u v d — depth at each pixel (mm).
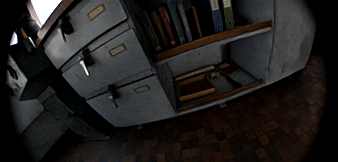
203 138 513
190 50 397
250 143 379
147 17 386
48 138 698
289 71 439
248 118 486
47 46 301
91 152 656
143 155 542
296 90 428
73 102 559
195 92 698
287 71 432
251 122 459
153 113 580
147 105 537
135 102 521
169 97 531
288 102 413
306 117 287
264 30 335
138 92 478
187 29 434
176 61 895
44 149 623
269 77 458
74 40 311
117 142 686
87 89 460
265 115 444
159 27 432
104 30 307
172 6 378
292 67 419
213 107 661
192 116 670
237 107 578
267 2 279
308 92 361
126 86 457
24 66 248
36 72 312
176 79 894
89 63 354
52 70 419
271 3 263
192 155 456
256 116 470
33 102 586
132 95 491
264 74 478
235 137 440
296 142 249
